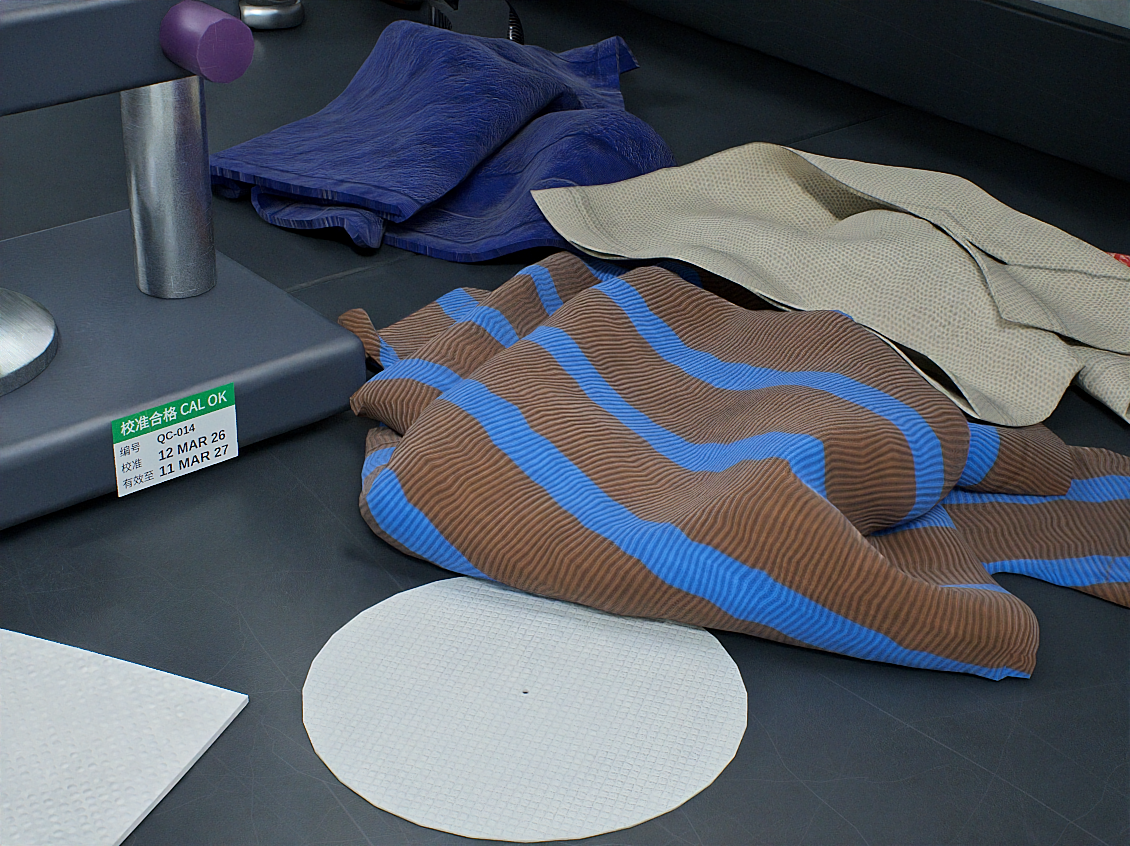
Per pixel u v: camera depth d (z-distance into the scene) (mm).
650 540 512
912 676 506
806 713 491
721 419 575
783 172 762
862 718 489
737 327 632
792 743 480
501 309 644
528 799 457
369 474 568
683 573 505
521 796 458
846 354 586
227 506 572
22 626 516
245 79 913
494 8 951
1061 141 838
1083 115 826
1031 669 502
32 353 573
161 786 455
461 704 488
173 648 509
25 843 437
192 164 605
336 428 616
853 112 893
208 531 560
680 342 633
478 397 564
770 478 510
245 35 567
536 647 511
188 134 600
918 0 876
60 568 541
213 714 480
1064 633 525
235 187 772
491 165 774
